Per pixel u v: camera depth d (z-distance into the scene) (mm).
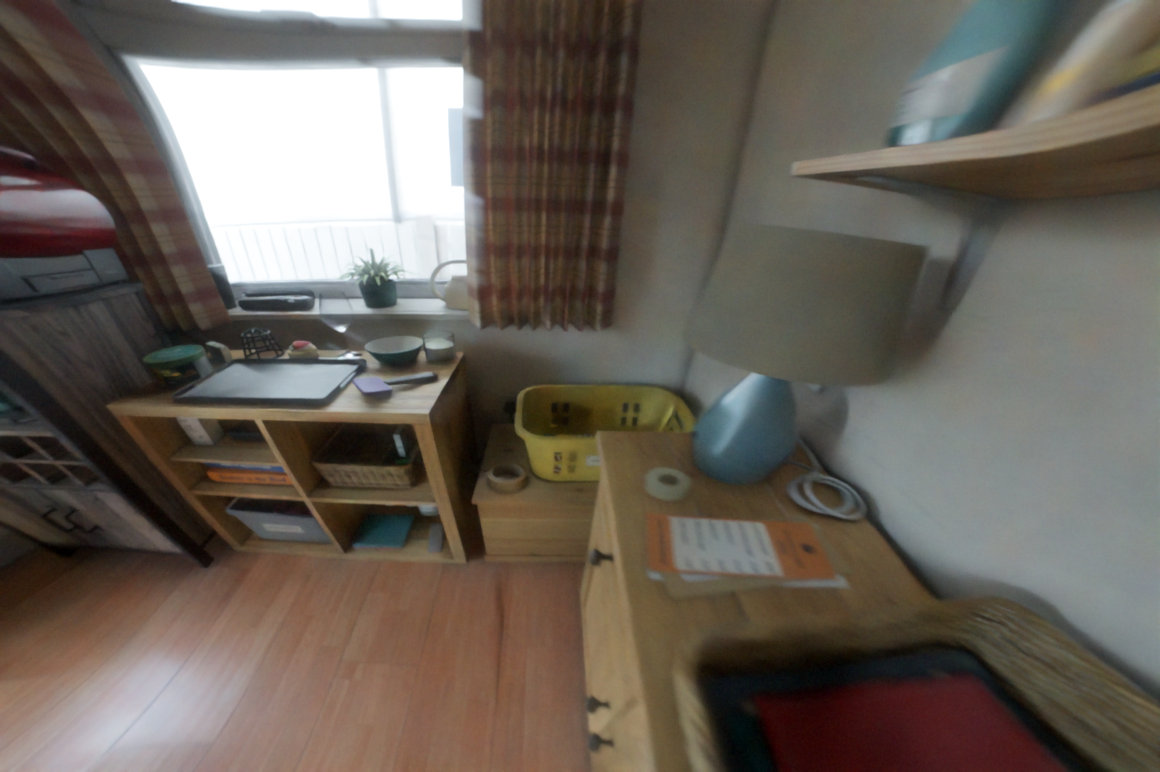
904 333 473
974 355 377
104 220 736
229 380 889
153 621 898
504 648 951
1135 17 194
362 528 1229
